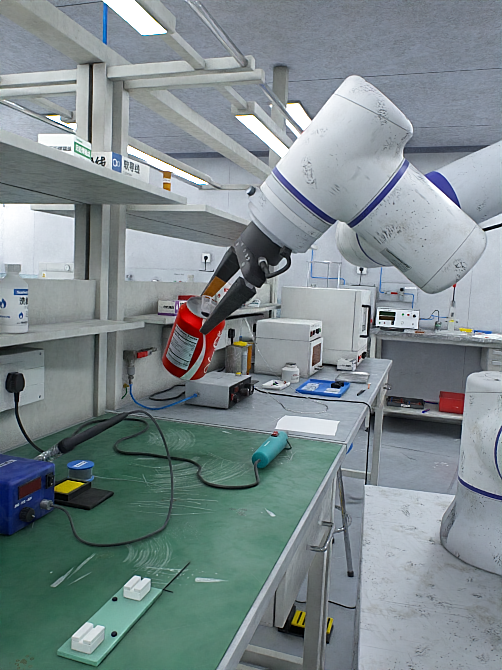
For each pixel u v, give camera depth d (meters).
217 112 4.217
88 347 1.568
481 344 4.343
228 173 5.569
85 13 2.702
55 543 0.852
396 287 5.140
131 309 1.778
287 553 0.861
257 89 3.665
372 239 0.664
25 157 0.948
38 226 6.305
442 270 0.646
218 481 1.144
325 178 0.628
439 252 0.638
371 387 2.276
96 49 1.484
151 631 0.652
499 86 3.405
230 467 1.232
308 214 0.647
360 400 2.010
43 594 0.716
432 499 1.121
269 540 0.895
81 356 1.539
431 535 0.958
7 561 0.793
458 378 5.053
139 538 0.864
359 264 0.833
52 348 1.417
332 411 1.817
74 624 0.659
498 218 4.849
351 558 2.344
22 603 0.695
